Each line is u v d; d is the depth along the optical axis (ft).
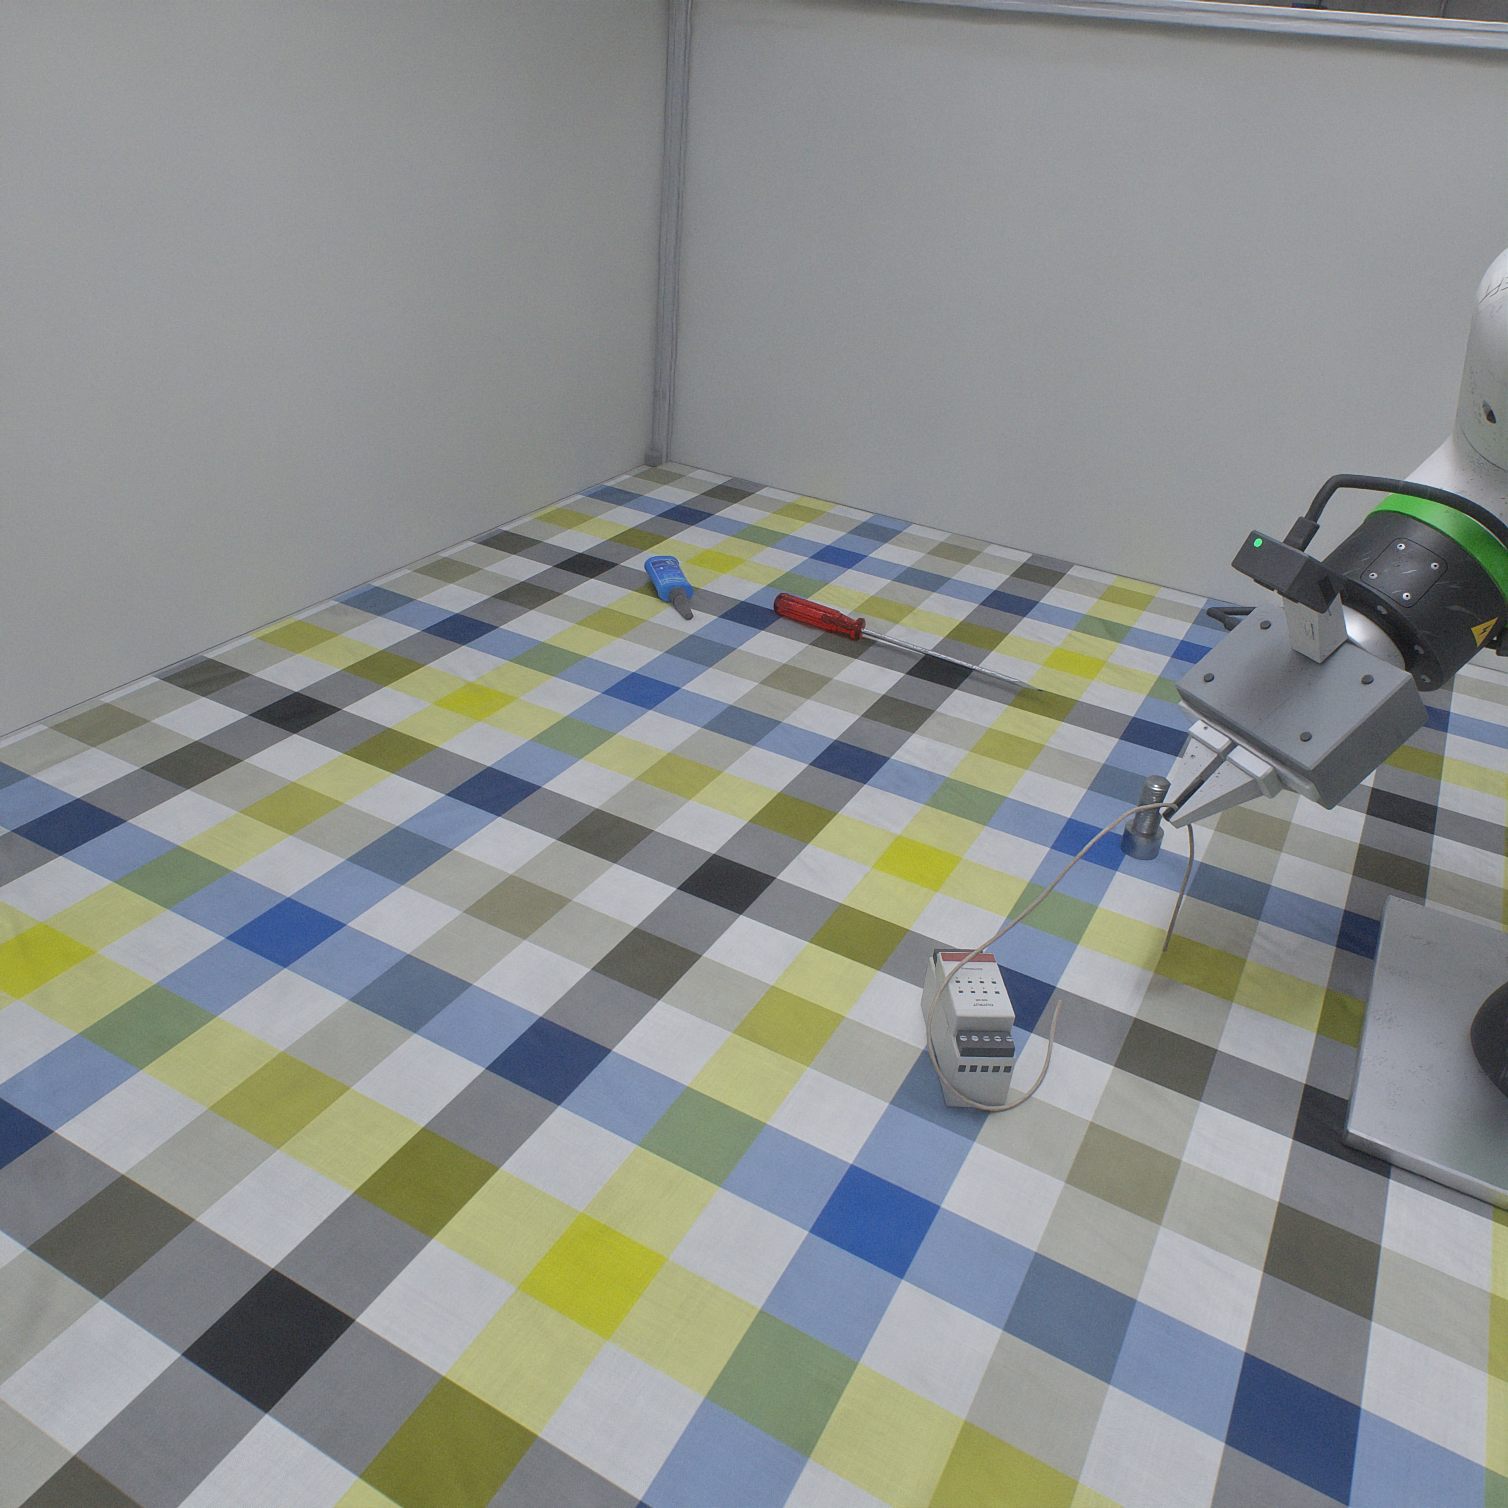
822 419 5.355
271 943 2.710
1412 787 3.707
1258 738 2.407
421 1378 1.894
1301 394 4.429
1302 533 2.286
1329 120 4.064
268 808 3.145
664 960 2.764
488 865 3.013
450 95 4.028
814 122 4.856
